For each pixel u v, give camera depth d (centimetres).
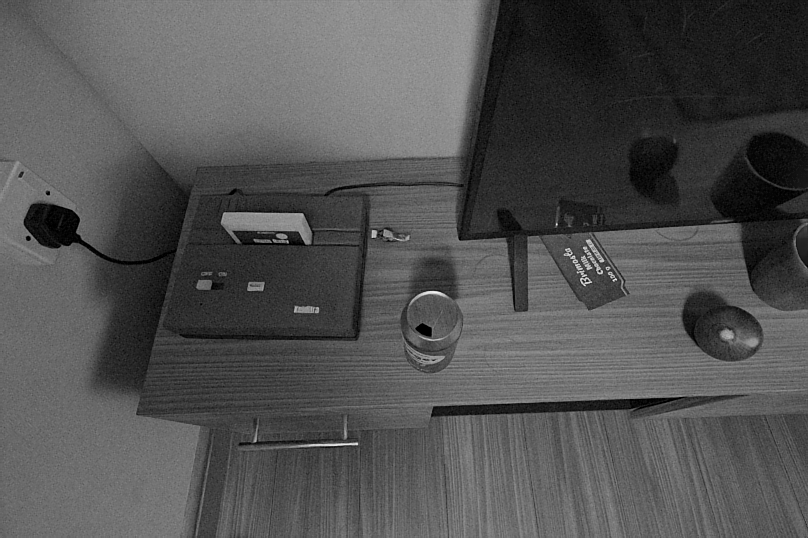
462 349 55.1
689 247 61.6
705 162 43.7
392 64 57.2
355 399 52.4
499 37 29.1
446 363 50.3
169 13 49.8
